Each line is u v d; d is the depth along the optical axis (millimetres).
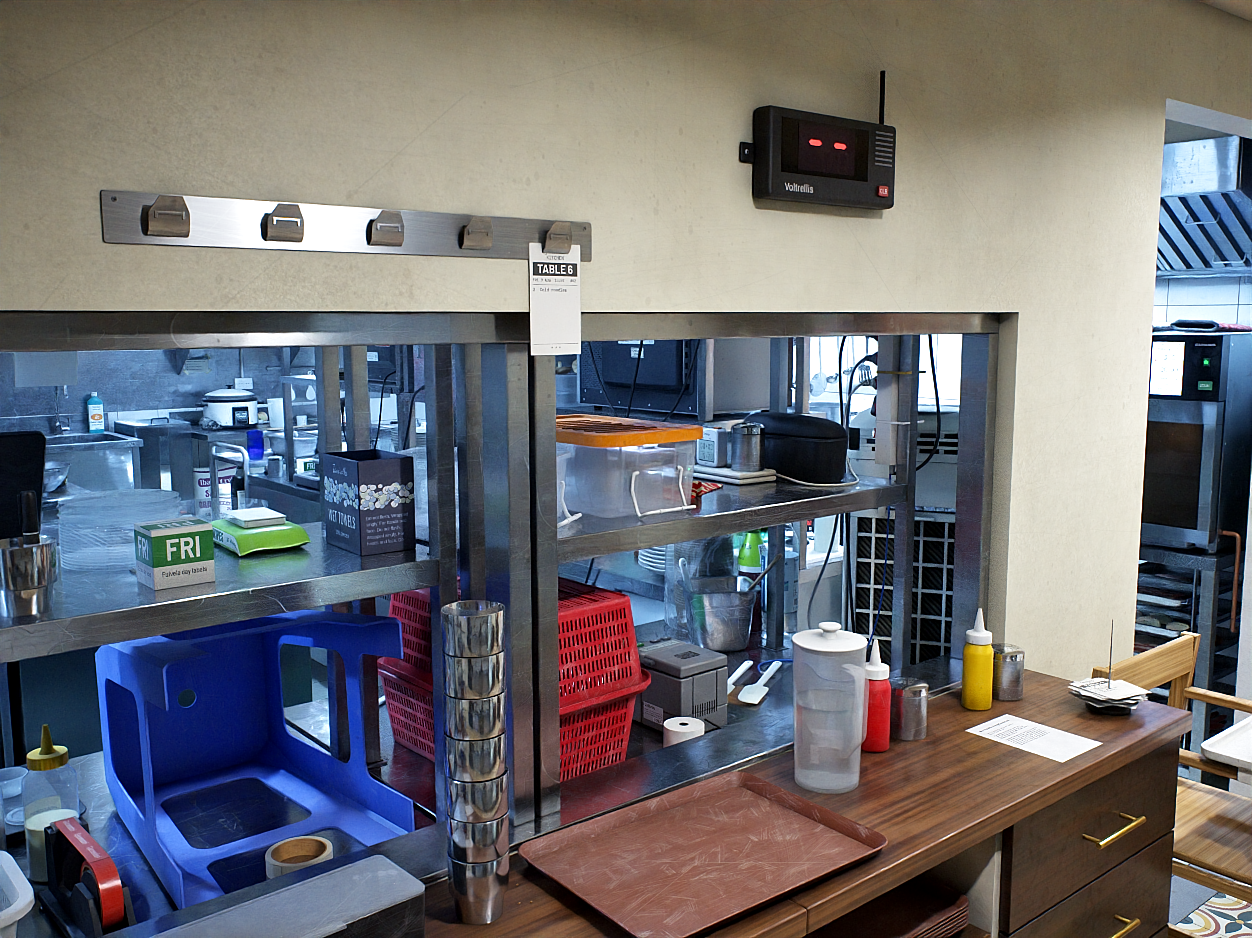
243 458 5252
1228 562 3459
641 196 1513
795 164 1647
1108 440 2420
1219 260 3897
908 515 2265
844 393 5397
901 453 2257
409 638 1931
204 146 1137
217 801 1784
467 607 1317
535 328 1419
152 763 1834
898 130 1852
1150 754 1939
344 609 1861
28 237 1043
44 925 1424
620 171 1485
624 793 1637
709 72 1570
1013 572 2224
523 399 1468
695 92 1556
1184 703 2445
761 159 1624
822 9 1705
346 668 1740
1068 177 2208
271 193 1186
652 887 1385
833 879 1410
